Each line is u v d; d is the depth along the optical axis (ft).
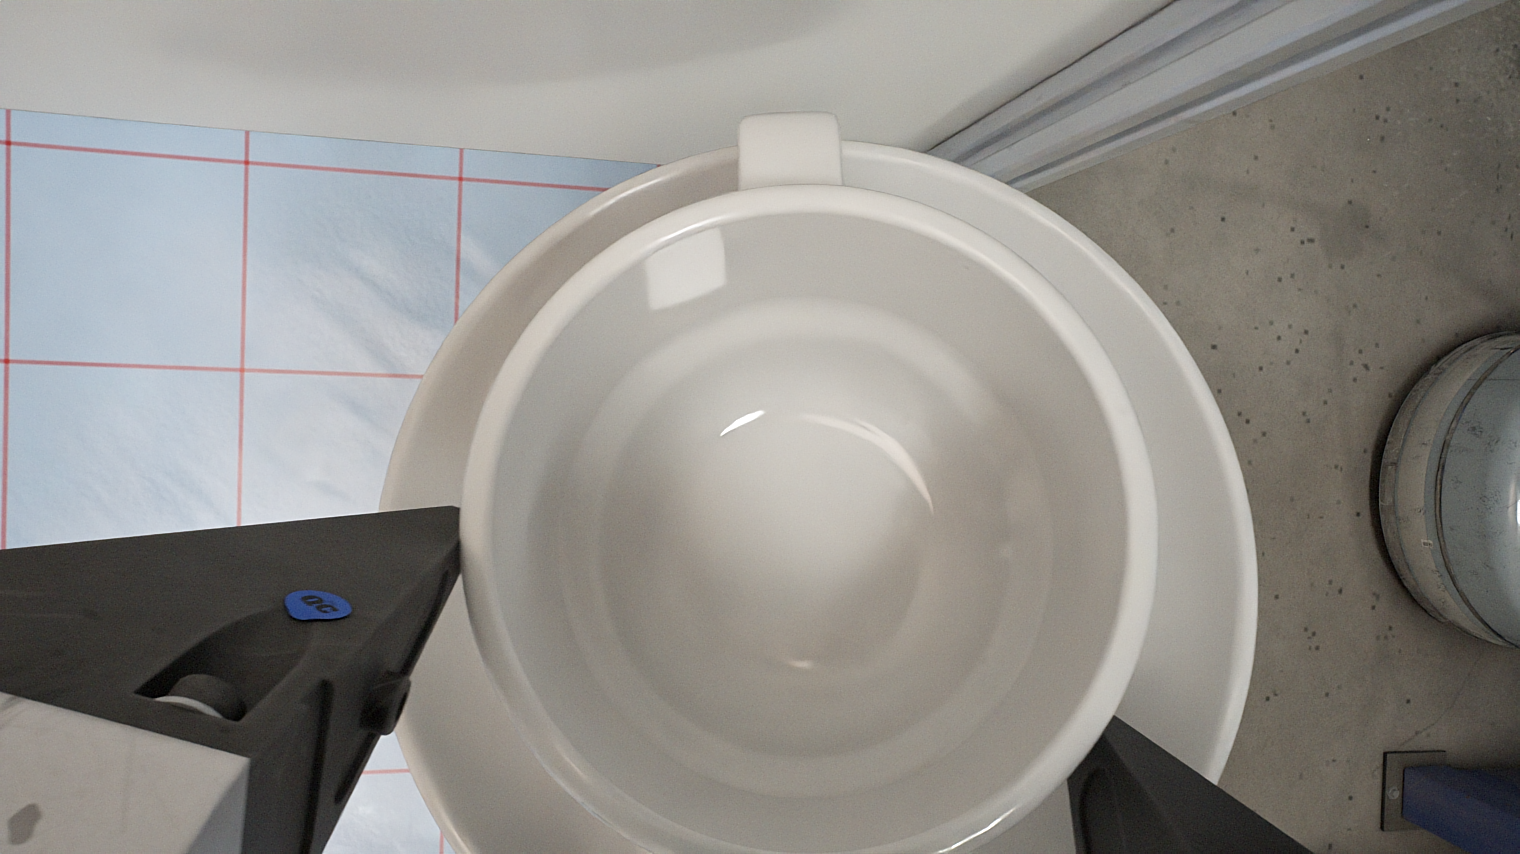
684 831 0.376
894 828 0.394
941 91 0.931
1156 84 0.713
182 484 1.193
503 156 1.253
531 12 0.771
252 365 1.203
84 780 0.207
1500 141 5.137
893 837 0.382
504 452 0.410
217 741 0.231
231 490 1.204
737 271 0.477
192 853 0.205
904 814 0.411
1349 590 5.061
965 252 0.416
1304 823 5.059
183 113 1.122
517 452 0.426
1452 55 5.059
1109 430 0.402
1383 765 5.132
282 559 0.330
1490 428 4.459
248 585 0.306
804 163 0.455
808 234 0.445
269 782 0.243
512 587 0.418
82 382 1.167
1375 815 5.143
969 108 0.983
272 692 0.256
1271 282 4.902
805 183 0.451
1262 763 4.996
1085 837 0.416
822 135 0.463
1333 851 5.100
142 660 0.251
